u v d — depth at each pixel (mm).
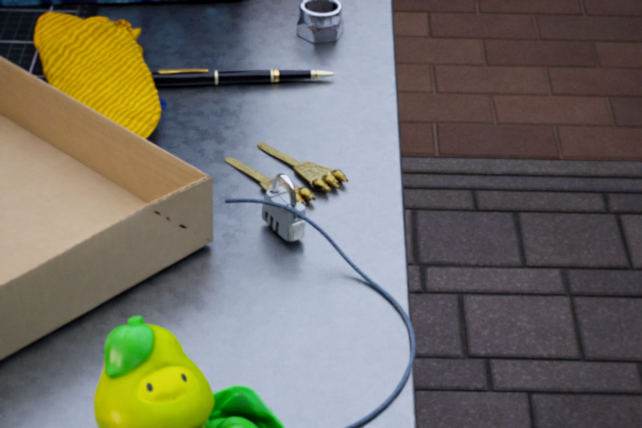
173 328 874
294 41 1155
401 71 2866
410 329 875
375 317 887
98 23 1106
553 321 2267
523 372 2173
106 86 1060
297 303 896
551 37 2988
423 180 2568
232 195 985
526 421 2089
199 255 932
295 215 930
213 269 921
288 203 938
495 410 2105
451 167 2601
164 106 1069
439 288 2327
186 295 899
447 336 2235
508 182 2569
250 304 894
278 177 933
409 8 3074
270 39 1157
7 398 823
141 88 1059
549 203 2520
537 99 2793
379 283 913
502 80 2847
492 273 2362
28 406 818
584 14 3077
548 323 2263
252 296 900
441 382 2151
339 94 1093
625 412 2111
